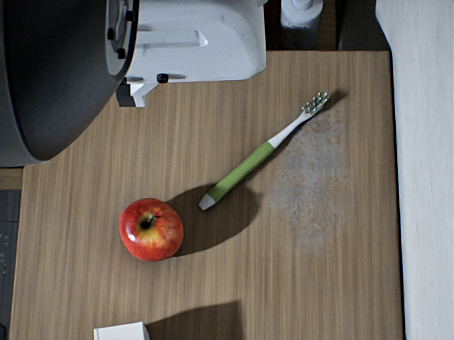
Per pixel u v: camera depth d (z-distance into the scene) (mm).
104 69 252
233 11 410
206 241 1005
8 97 229
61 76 237
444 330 776
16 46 224
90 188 1023
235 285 990
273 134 1045
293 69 1071
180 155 1036
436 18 814
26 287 988
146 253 954
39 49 228
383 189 1025
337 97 1060
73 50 236
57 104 242
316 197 1022
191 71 459
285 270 996
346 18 1639
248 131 1046
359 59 1075
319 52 1078
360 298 987
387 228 1011
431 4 837
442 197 786
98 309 981
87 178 1027
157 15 409
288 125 1049
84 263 996
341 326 977
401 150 1010
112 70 264
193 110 1054
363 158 1037
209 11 408
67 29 232
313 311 982
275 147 1031
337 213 1016
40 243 1003
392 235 1009
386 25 1130
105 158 1035
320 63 1073
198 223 1012
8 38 222
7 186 1735
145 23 414
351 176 1030
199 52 442
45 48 229
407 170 969
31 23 224
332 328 976
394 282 992
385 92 1062
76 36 235
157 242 946
